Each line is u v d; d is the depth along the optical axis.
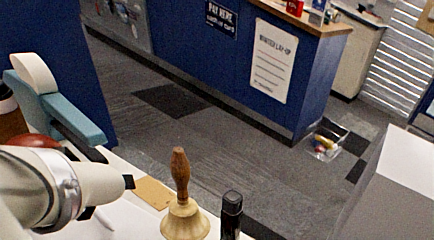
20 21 1.005
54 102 0.403
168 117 2.134
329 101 3.423
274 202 1.868
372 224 1.016
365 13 2.915
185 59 2.288
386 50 3.340
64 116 0.398
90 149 0.449
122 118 1.953
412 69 3.342
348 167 2.492
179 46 2.236
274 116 2.246
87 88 1.323
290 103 2.109
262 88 2.135
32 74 0.377
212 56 2.157
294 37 1.797
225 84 2.266
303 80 1.951
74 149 0.482
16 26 1.002
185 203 0.396
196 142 2.036
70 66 1.215
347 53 3.148
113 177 0.294
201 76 2.323
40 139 0.400
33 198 0.224
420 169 0.975
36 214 0.231
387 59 3.394
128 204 0.441
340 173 2.381
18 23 1.003
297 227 1.778
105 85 2.153
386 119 3.636
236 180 1.895
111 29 2.405
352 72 3.250
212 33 2.037
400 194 0.887
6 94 0.385
